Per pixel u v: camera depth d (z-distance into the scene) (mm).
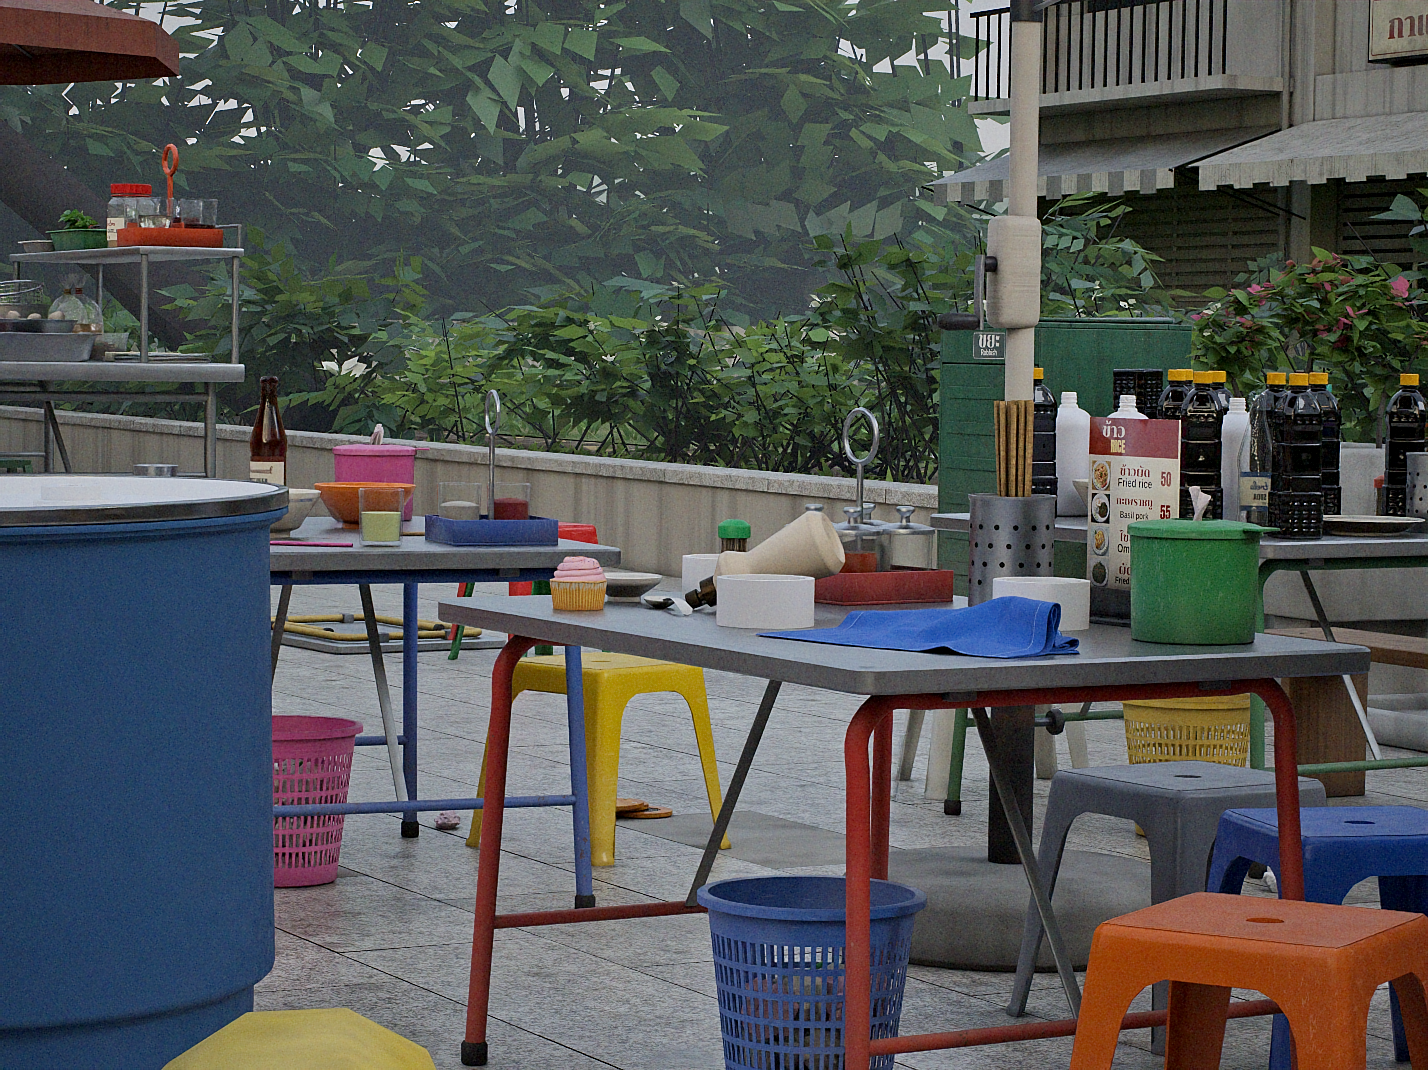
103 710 2144
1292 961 3000
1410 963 3114
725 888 3730
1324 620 5639
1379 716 7242
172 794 2180
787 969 3573
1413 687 7879
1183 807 4038
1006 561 3753
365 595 5012
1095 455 3715
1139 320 8704
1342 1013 2978
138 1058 2189
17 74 14636
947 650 3319
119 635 2147
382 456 5509
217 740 2213
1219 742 5745
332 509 5283
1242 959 3024
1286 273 8258
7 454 7188
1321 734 6353
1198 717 5729
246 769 2247
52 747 2129
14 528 2100
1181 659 3306
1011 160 4690
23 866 2127
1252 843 3789
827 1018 3652
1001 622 3337
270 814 2302
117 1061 2178
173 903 2184
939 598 3943
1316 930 3087
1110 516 3695
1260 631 5385
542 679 5518
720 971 3641
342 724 5273
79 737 2136
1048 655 3280
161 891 2177
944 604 3914
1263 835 3763
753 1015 3601
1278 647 3408
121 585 2147
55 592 2124
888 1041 3231
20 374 6042
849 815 3220
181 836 2187
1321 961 2987
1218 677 3329
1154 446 3631
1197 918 3143
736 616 3547
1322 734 6354
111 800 2150
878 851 4134
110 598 2142
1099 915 4543
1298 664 3377
